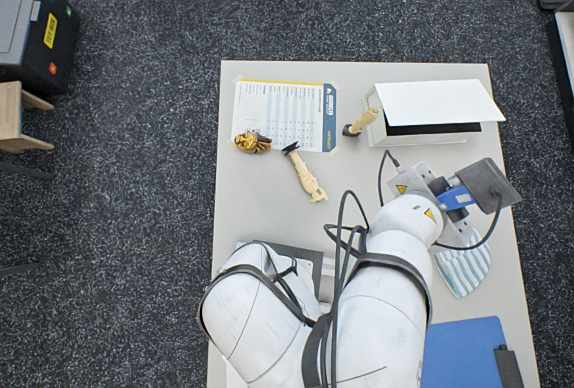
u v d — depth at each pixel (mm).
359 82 907
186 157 1615
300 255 756
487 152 860
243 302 292
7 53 1329
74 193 1575
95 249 1514
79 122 1658
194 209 1556
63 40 1638
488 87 903
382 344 233
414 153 860
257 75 912
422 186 484
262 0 1823
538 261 1500
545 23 1787
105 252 1511
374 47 1754
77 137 1640
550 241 1520
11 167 1319
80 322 1443
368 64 920
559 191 1574
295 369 274
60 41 1613
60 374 1396
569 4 1612
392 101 768
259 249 429
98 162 1610
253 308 290
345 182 842
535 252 1509
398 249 331
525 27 1781
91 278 1485
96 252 1511
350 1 1821
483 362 743
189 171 1599
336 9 1809
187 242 1521
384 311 259
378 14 1801
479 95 774
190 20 1794
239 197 834
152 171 1599
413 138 809
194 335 1430
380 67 918
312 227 816
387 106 759
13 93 1406
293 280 493
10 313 1451
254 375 279
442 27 1782
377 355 229
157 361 1407
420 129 870
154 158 1614
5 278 1486
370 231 441
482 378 736
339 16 1799
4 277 1487
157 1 1823
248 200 832
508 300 776
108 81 1711
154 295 1468
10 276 1487
